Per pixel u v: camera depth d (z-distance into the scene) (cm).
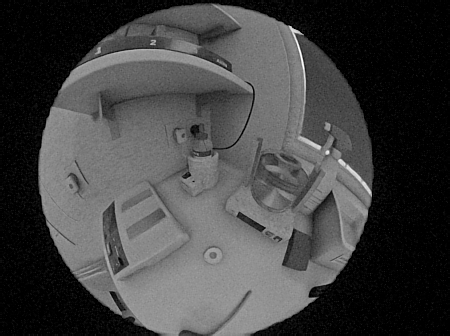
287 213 14.6
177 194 27.0
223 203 24.1
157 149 27.1
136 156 22.7
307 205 15.2
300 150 29.9
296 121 25.8
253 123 26.1
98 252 12.7
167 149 29.8
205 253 12.8
